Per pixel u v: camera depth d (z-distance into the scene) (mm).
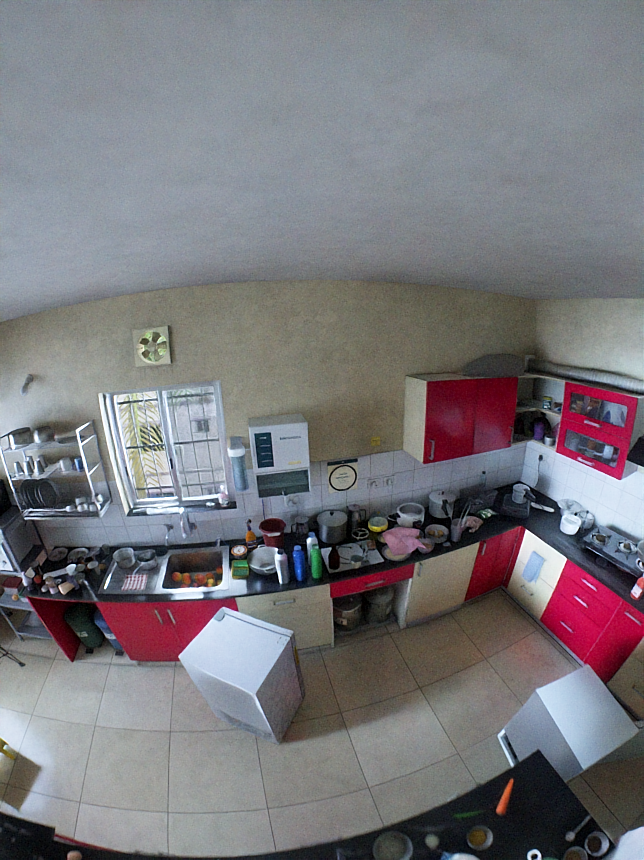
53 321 1655
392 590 2345
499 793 515
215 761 1146
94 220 609
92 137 297
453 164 505
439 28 168
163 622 1724
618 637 1229
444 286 2310
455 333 2429
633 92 153
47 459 1844
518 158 427
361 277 2020
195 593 1755
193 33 165
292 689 1505
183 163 464
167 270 1352
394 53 221
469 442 2302
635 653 1062
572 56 148
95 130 284
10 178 295
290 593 1891
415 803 871
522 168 461
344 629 2241
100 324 1768
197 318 1941
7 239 508
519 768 590
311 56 231
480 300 2419
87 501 1922
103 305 1743
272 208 778
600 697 823
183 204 661
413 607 2233
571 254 985
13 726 859
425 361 2418
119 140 332
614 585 1380
